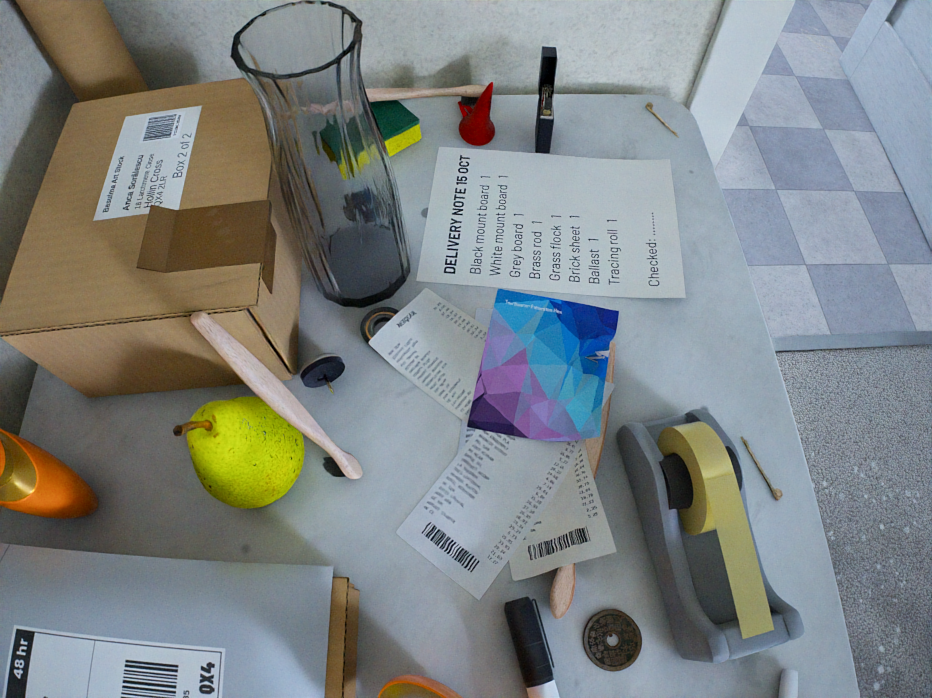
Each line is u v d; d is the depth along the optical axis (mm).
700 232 469
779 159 1522
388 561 351
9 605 259
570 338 421
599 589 344
